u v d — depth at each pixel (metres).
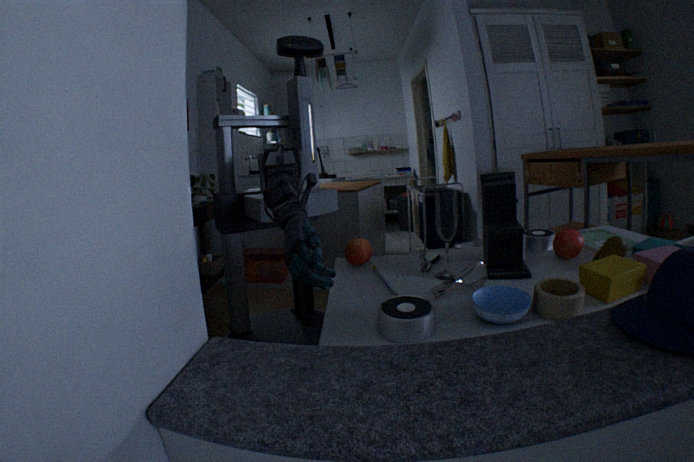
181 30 0.395
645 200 1.753
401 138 4.808
